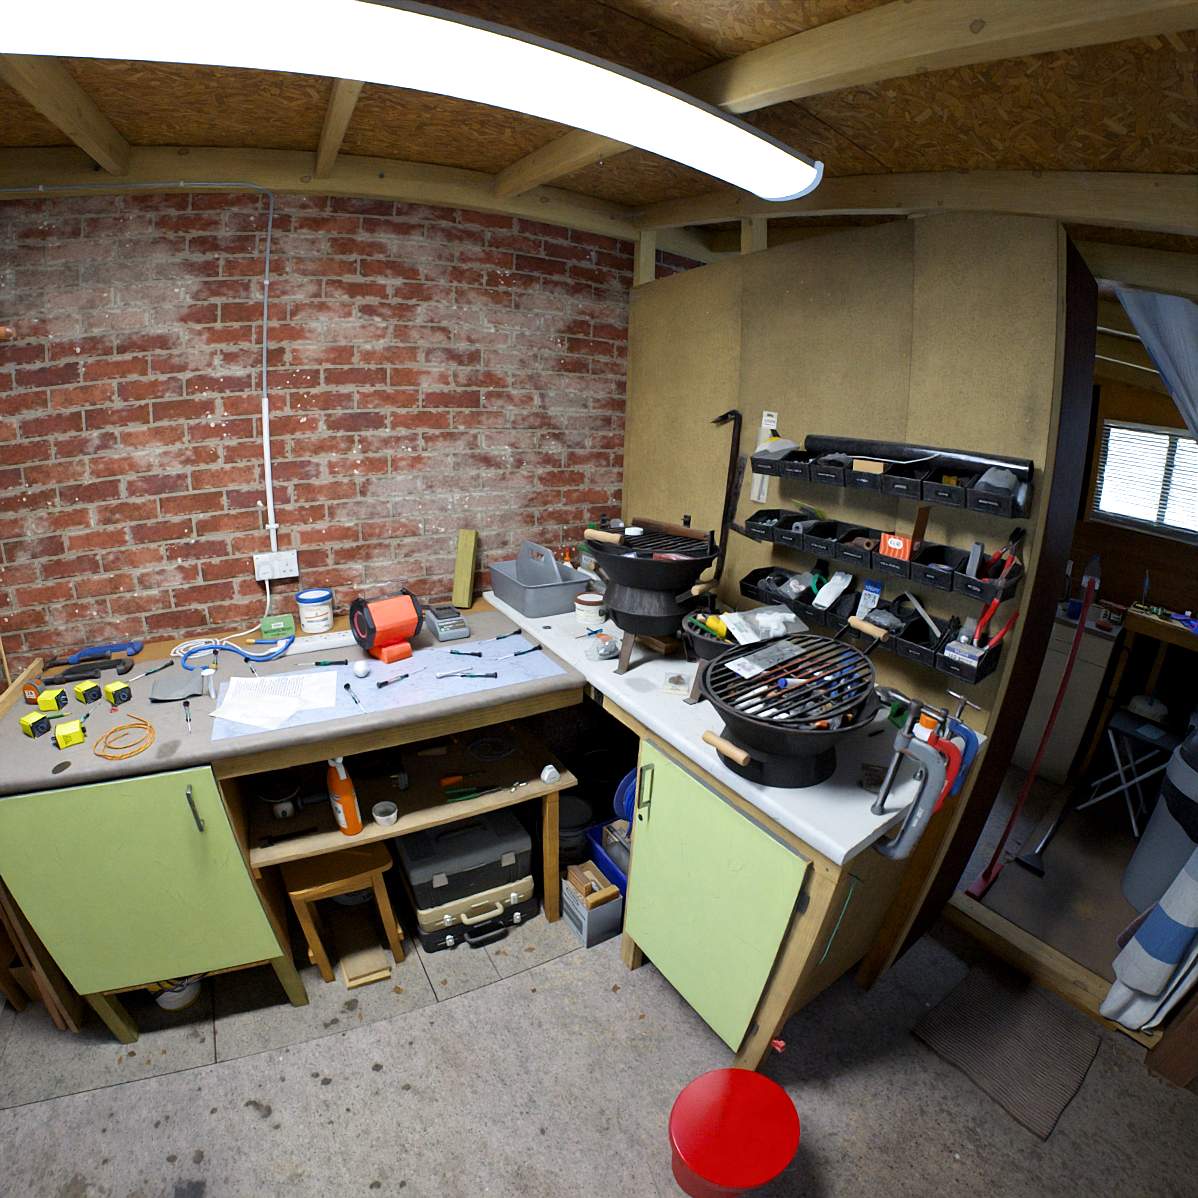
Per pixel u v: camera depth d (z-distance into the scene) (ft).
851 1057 3.772
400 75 1.934
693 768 3.730
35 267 3.238
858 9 1.587
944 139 2.533
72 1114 2.454
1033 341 2.862
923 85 2.028
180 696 3.805
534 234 5.842
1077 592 7.931
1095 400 7.238
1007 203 2.673
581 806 6.747
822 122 2.849
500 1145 3.110
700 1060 3.922
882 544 3.805
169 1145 2.515
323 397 5.232
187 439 4.600
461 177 5.049
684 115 2.440
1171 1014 3.044
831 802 2.962
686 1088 2.985
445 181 4.981
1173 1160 2.114
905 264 3.550
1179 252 2.504
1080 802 6.490
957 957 4.670
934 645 3.595
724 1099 2.881
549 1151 3.090
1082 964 3.885
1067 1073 3.055
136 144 3.254
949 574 3.295
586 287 6.392
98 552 4.350
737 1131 2.637
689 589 4.651
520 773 5.193
